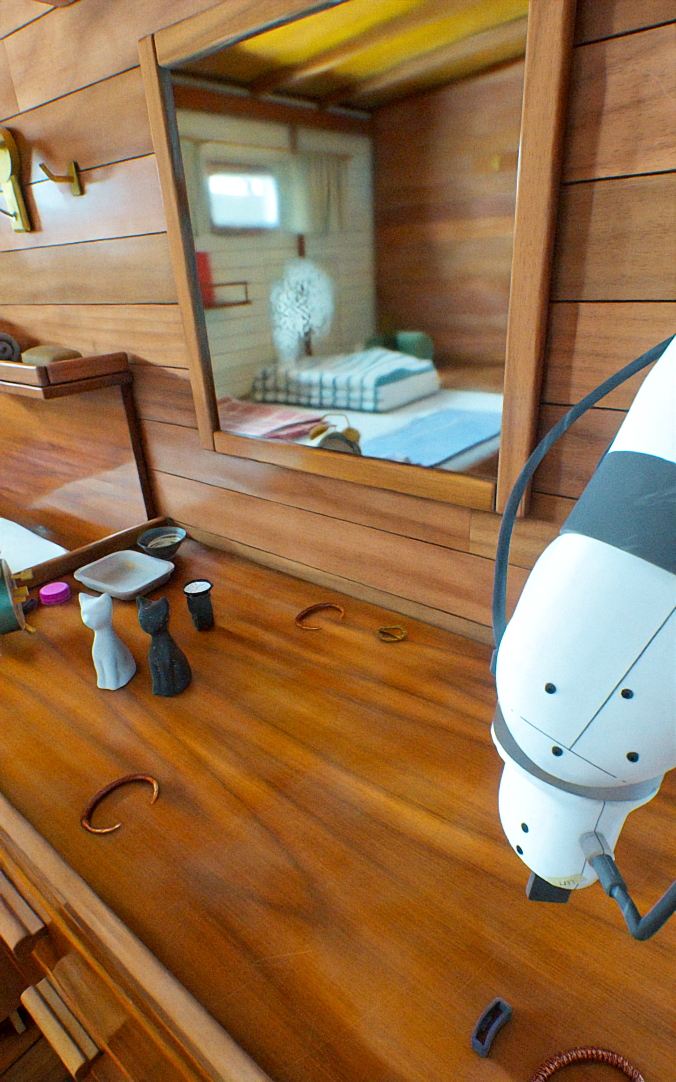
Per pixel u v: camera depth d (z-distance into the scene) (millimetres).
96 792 557
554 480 601
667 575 175
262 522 924
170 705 661
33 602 869
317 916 440
